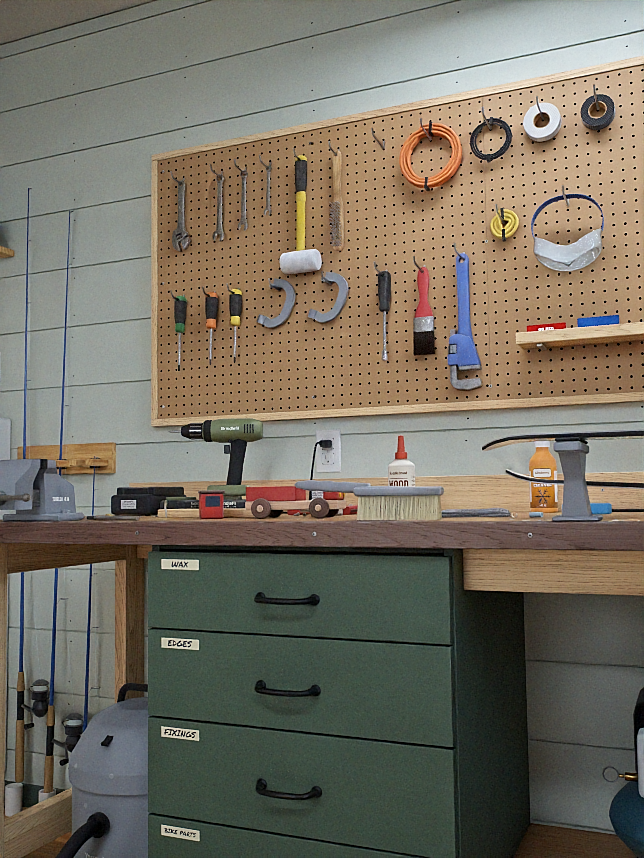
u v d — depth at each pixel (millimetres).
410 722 1477
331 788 1527
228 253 2410
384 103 2276
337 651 1539
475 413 2126
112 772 1896
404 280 2196
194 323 2440
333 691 1537
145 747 1926
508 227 2081
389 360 2199
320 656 1551
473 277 2125
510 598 1908
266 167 2350
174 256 2482
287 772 1563
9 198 2780
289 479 2294
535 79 2090
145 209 2563
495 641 1754
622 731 1946
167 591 1688
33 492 1793
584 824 1966
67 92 2710
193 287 2449
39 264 2712
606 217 2007
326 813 1528
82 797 1937
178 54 2550
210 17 2513
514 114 2109
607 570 1441
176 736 1659
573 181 2042
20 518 1824
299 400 2294
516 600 1968
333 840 1520
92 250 2632
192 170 2475
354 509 1991
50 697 2502
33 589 2641
